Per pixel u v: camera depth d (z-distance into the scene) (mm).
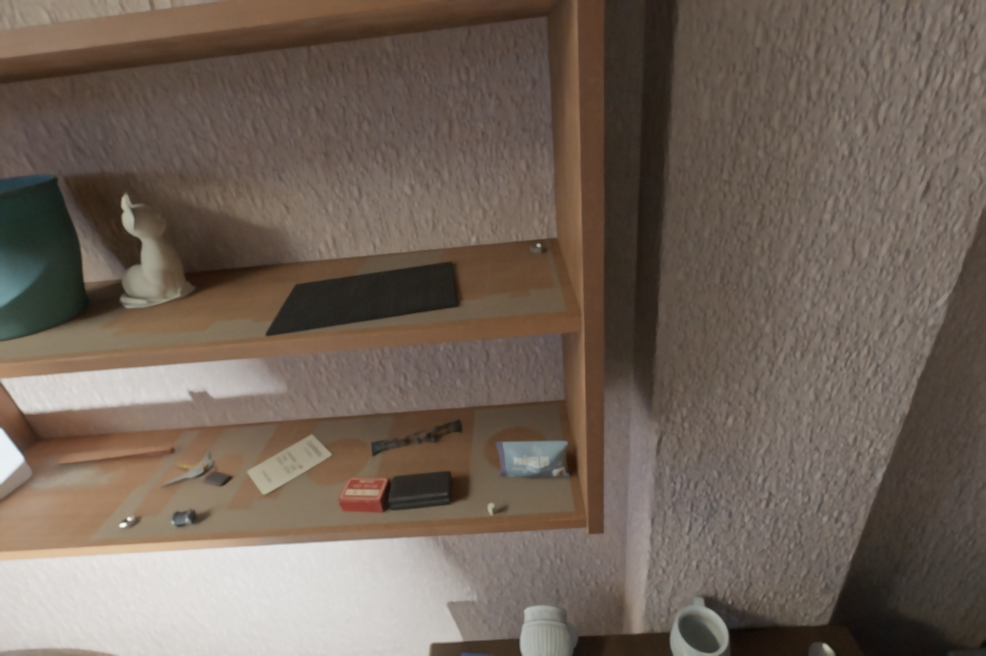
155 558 1060
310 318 530
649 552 843
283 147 646
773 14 466
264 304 589
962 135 514
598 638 944
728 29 472
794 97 500
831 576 865
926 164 529
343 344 498
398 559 1049
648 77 577
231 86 612
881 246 574
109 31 368
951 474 906
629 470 910
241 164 658
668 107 516
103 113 630
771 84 494
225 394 844
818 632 912
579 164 406
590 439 546
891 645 1173
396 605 1128
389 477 715
